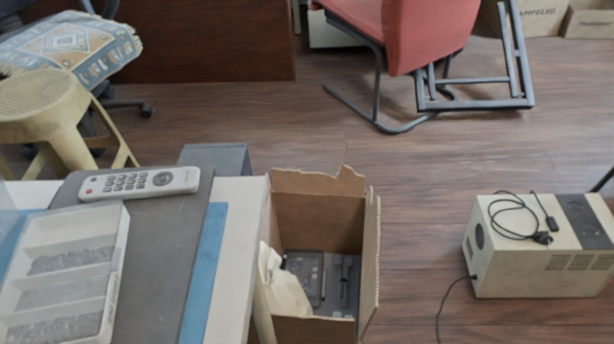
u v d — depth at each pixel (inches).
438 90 84.23
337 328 33.86
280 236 55.87
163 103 86.90
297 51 98.92
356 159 71.37
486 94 82.29
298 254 55.03
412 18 61.29
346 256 55.86
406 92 84.41
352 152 72.69
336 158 71.85
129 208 23.91
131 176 24.65
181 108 85.23
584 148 69.90
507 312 50.66
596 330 48.49
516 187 64.72
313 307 50.98
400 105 81.45
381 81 87.77
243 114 82.48
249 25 82.02
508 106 74.98
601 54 90.01
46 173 73.66
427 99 82.30
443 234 59.33
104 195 23.84
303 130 77.80
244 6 79.54
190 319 19.82
